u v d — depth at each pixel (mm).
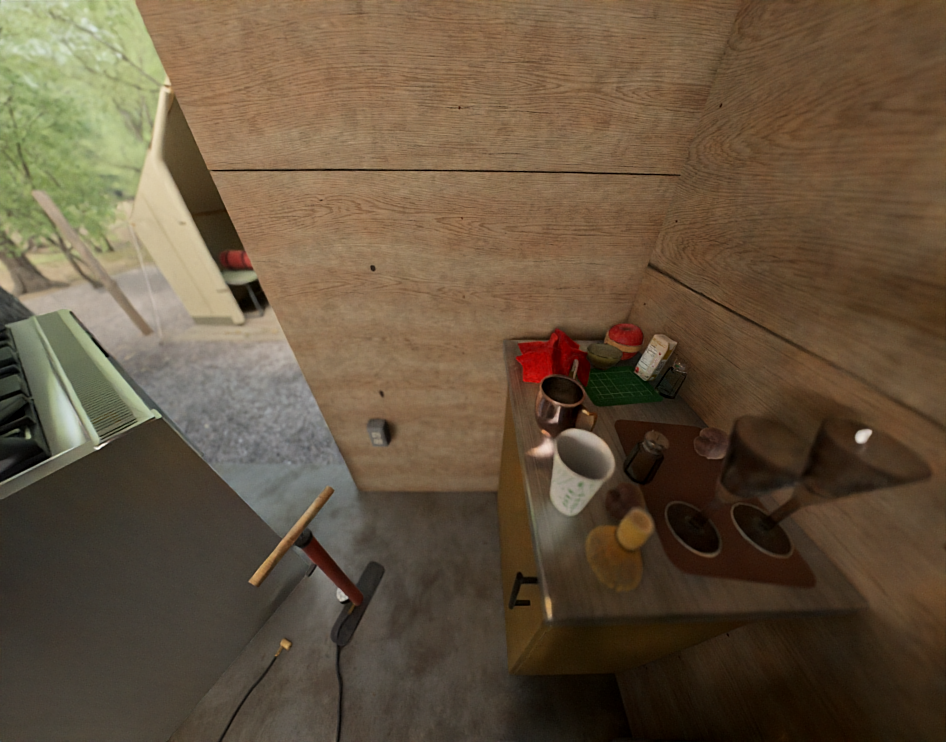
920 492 267
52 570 475
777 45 401
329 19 467
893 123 286
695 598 301
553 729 779
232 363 2309
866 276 310
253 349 2501
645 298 733
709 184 528
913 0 267
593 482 303
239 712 789
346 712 798
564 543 348
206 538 708
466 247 696
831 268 342
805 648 362
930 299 262
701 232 549
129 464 538
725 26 475
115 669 594
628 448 471
